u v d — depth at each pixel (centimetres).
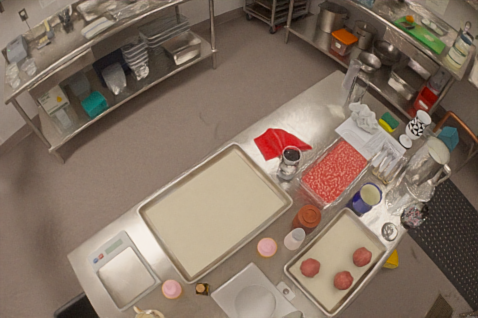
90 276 75.8
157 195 90.6
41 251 159.8
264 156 101.2
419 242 171.4
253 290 73.9
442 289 149.8
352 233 86.5
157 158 206.5
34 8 142.9
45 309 136.2
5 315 124.2
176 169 201.9
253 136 106.8
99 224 176.2
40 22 154.7
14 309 129.5
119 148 210.6
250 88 247.4
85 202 184.4
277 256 82.9
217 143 214.8
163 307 72.9
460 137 228.3
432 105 190.0
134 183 194.7
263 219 89.0
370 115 110.5
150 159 205.9
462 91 200.6
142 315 67.1
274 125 109.9
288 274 77.7
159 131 220.0
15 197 181.1
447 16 169.3
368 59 234.4
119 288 71.0
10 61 135.3
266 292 73.6
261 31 300.7
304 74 260.9
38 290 143.0
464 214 181.6
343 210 89.4
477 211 183.0
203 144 214.0
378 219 89.3
